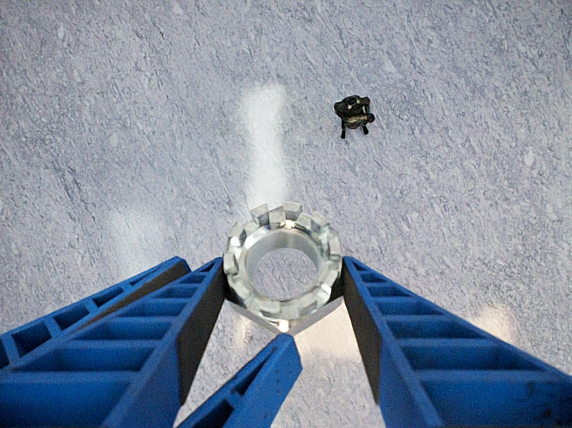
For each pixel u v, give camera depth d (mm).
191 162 413
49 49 439
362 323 112
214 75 407
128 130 424
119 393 76
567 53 350
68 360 89
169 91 415
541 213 356
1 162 452
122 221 428
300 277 395
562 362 356
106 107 428
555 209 354
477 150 365
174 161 416
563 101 352
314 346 394
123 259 429
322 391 394
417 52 372
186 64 412
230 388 101
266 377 102
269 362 105
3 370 79
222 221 408
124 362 89
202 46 408
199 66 409
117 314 105
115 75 426
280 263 399
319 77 388
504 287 363
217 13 405
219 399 100
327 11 385
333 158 387
